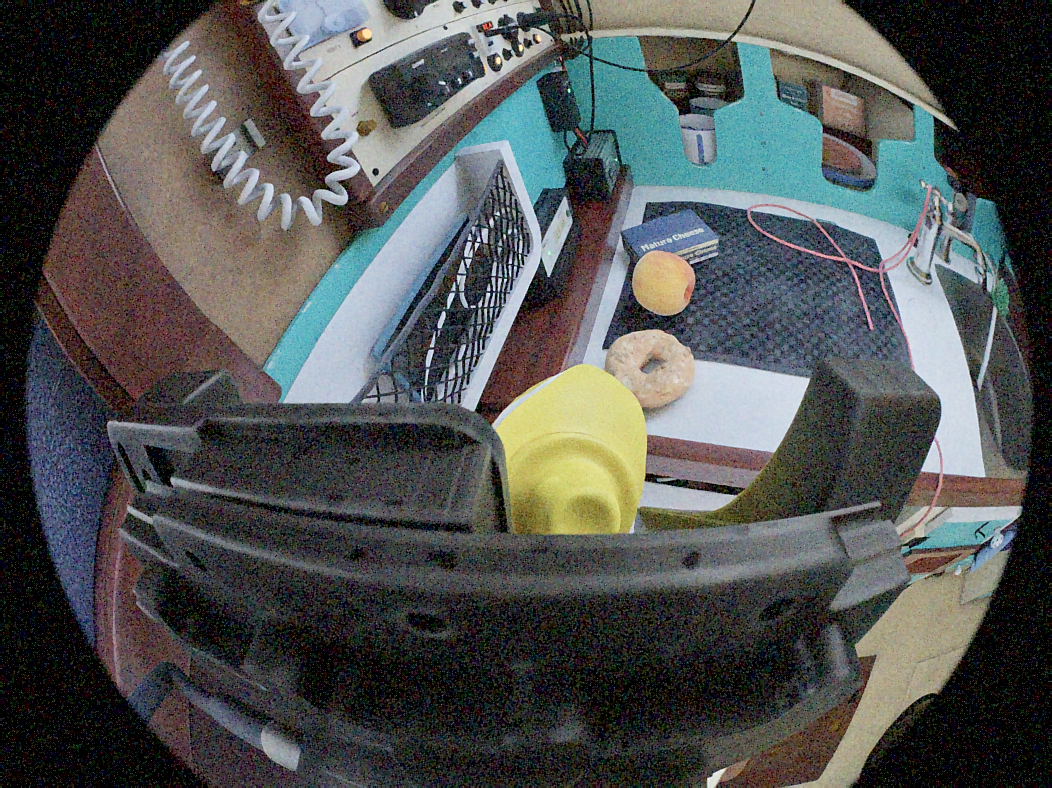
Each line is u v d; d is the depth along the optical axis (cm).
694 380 41.0
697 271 48.3
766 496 5.3
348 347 24.4
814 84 54.7
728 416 37.8
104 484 11.5
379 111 21.1
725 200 55.1
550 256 44.1
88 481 10.2
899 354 33.4
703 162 55.3
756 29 29.9
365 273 24.7
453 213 32.0
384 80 18.8
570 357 42.1
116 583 8.4
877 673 61.9
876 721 48.1
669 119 49.4
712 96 62.8
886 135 38.7
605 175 51.2
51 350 6.9
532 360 42.5
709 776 5.1
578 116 46.5
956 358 29.3
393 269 27.0
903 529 36.8
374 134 21.4
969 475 22.4
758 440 35.5
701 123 55.7
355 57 17.3
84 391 10.1
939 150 33.1
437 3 21.0
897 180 35.6
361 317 25.1
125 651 7.0
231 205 15.4
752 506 5.7
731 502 6.5
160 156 9.7
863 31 15.6
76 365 8.0
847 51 22.5
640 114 50.5
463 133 28.1
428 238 29.8
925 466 26.6
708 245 46.8
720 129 47.4
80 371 8.3
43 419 6.4
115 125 5.2
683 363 38.9
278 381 20.1
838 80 48.7
